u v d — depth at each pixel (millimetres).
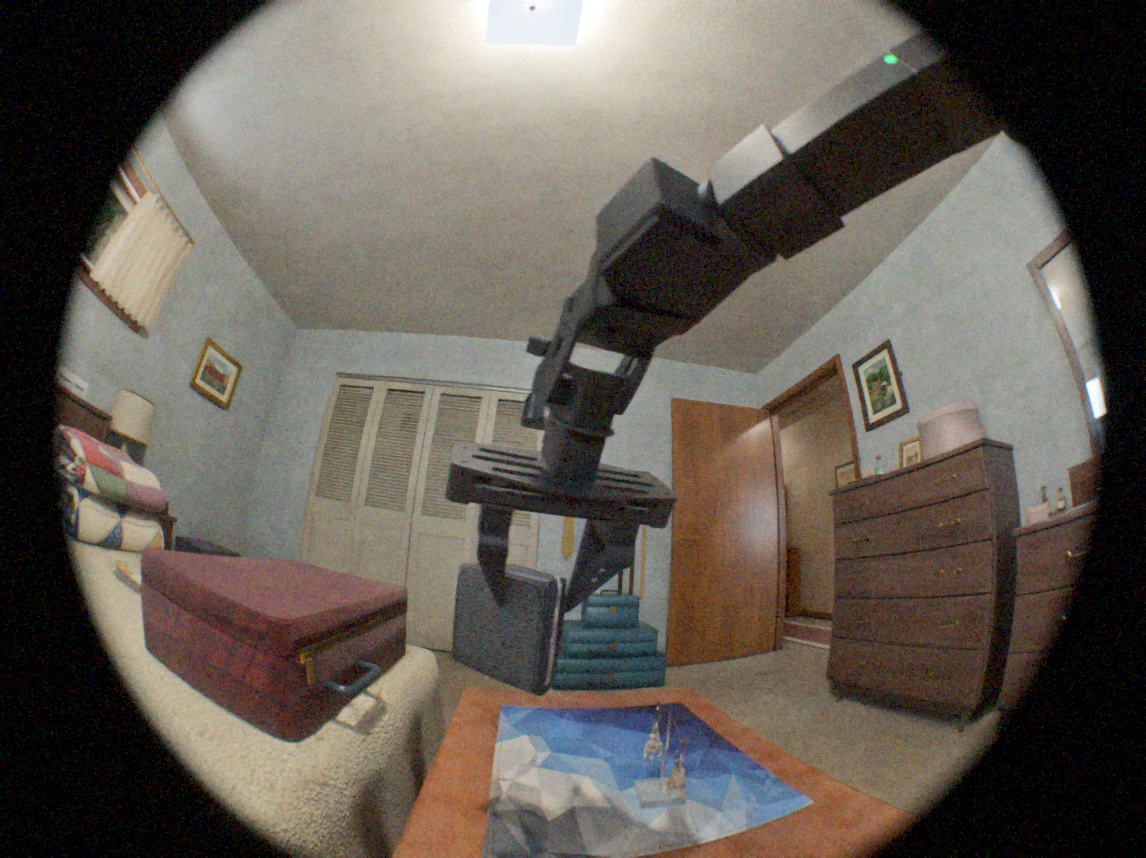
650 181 121
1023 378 735
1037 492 621
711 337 2727
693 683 1823
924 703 669
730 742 371
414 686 507
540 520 2538
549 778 301
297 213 1527
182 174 869
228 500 1906
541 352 232
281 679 220
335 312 2538
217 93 581
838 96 68
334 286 2227
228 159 989
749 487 2702
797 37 637
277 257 1839
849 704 1084
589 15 729
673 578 2401
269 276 2007
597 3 676
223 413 1848
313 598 366
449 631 2213
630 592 2412
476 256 2046
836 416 3506
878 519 1227
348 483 2456
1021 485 718
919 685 714
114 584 224
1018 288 698
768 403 2961
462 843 158
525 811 227
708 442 2777
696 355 3003
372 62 810
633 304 173
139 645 153
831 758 704
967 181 820
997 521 651
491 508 216
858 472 1841
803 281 1978
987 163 635
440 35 765
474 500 216
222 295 1642
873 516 1261
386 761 303
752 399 3114
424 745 474
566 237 1894
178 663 175
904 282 1470
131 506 454
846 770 593
